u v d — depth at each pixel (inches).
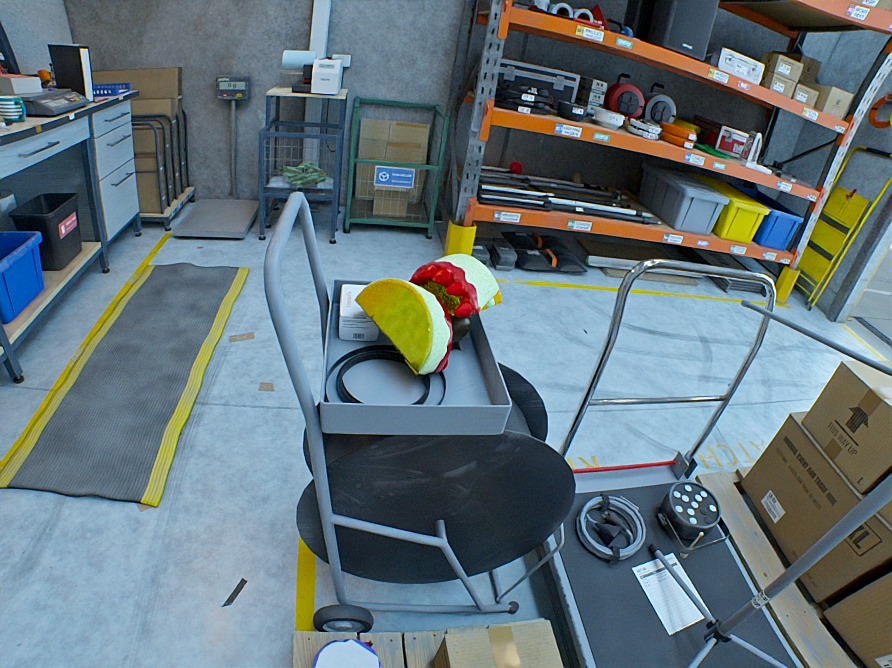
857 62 112.75
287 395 68.12
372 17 105.77
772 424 77.64
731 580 41.93
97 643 33.96
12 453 48.02
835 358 104.35
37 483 45.15
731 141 115.20
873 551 37.21
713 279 130.89
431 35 110.41
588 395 43.62
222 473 54.53
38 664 31.98
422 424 26.18
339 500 33.48
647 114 111.95
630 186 135.76
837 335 117.02
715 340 101.17
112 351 67.90
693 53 87.21
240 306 85.08
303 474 56.94
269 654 37.47
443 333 29.17
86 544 41.53
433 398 29.26
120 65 99.77
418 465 32.24
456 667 29.96
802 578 44.34
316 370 73.79
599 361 41.61
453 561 36.68
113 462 50.94
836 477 42.34
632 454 67.81
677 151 99.09
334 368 30.06
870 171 110.72
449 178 127.67
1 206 68.99
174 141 107.10
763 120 132.29
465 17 108.63
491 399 29.87
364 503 34.03
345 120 120.19
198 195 124.78
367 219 117.55
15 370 56.50
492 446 32.15
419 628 42.70
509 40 113.28
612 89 111.05
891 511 36.30
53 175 74.94
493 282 31.77
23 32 79.15
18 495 43.76
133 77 97.89
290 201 27.12
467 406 25.88
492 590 47.45
